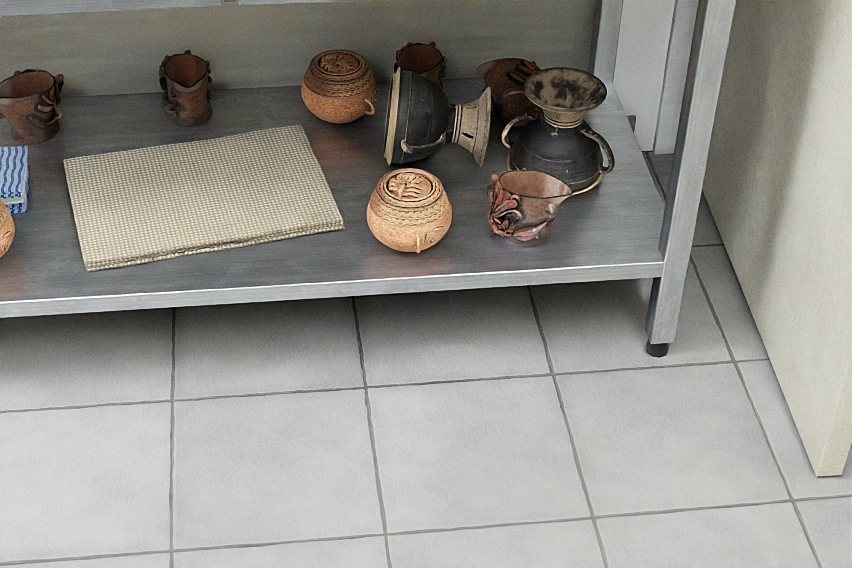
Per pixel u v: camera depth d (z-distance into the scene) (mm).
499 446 2164
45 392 2226
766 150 2290
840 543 2033
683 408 2236
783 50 2189
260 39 2513
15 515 2034
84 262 2131
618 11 2494
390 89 2380
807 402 2145
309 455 2139
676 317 2269
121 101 2498
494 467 2131
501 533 2034
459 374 2282
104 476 2096
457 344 2336
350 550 2003
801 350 2163
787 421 2219
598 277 2197
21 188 2230
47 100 2352
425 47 2489
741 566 1998
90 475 2096
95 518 2034
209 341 2326
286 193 2271
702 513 2071
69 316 2363
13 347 2302
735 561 2004
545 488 2101
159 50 2502
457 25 2545
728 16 1922
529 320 2386
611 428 2199
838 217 1993
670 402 2245
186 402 2218
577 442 2174
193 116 2431
